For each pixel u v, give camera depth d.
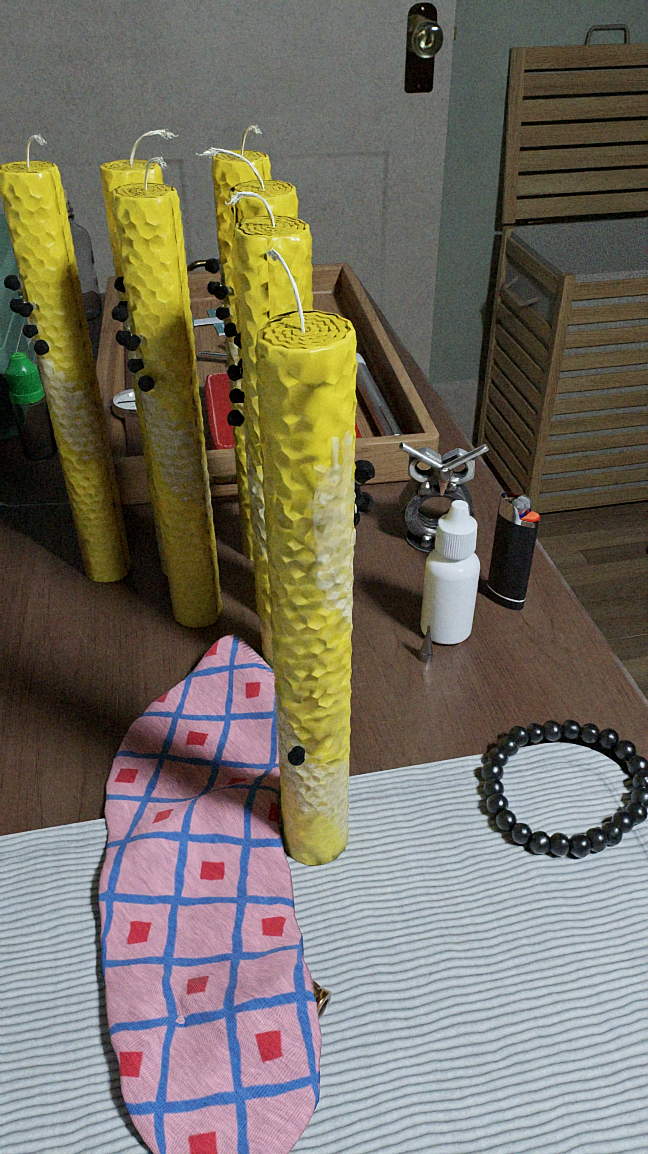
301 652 0.251
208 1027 0.262
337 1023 0.273
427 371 1.943
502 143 1.852
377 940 0.295
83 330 0.379
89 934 0.297
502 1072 0.261
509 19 1.711
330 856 0.317
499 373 2.014
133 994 0.273
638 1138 0.247
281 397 0.203
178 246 0.320
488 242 1.979
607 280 1.657
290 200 0.309
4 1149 0.246
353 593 0.446
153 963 0.283
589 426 1.851
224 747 0.362
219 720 0.372
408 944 0.293
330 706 0.268
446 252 1.973
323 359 0.196
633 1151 0.245
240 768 0.353
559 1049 0.266
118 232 0.315
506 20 1.711
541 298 1.763
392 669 0.402
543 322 1.751
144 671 0.401
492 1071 0.262
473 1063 0.263
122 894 0.301
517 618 0.430
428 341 1.899
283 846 0.324
